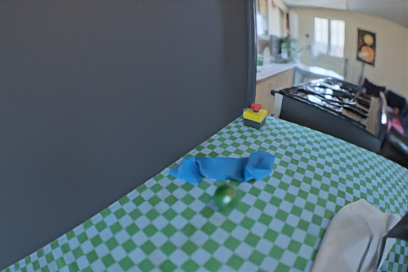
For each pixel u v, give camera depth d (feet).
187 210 1.033
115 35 0.749
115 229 0.891
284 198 1.018
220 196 0.923
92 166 0.890
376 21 4.554
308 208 0.896
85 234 0.822
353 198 0.828
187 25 1.086
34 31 0.404
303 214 0.867
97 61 0.733
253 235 0.821
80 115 0.757
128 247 0.786
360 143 1.457
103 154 0.932
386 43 4.639
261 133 1.795
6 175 0.444
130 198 1.132
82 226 0.874
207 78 1.456
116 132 0.964
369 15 4.886
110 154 0.971
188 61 1.222
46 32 0.458
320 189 1.008
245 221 0.916
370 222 0.462
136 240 0.834
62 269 0.544
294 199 0.991
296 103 2.337
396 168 0.839
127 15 0.744
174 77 1.175
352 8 5.690
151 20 0.868
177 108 1.299
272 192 1.085
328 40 10.012
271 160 1.311
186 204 1.078
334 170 1.138
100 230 0.870
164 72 1.095
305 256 0.613
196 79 1.355
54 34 0.496
